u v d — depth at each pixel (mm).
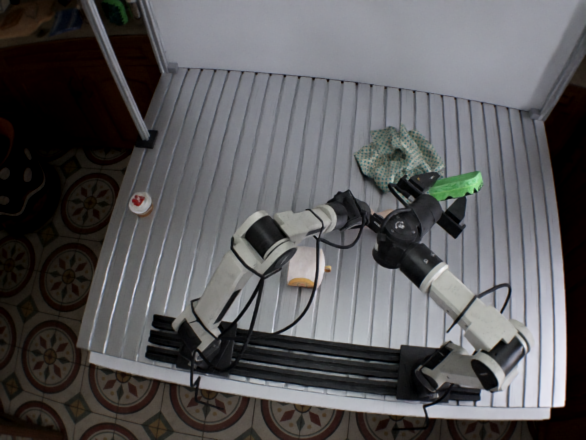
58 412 1812
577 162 1634
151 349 1064
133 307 1150
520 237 1207
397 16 1159
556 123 1636
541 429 1619
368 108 1387
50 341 1949
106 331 1111
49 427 1779
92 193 2268
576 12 968
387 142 1317
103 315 1129
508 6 1035
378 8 1145
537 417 1005
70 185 2290
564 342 1080
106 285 1175
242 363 1052
